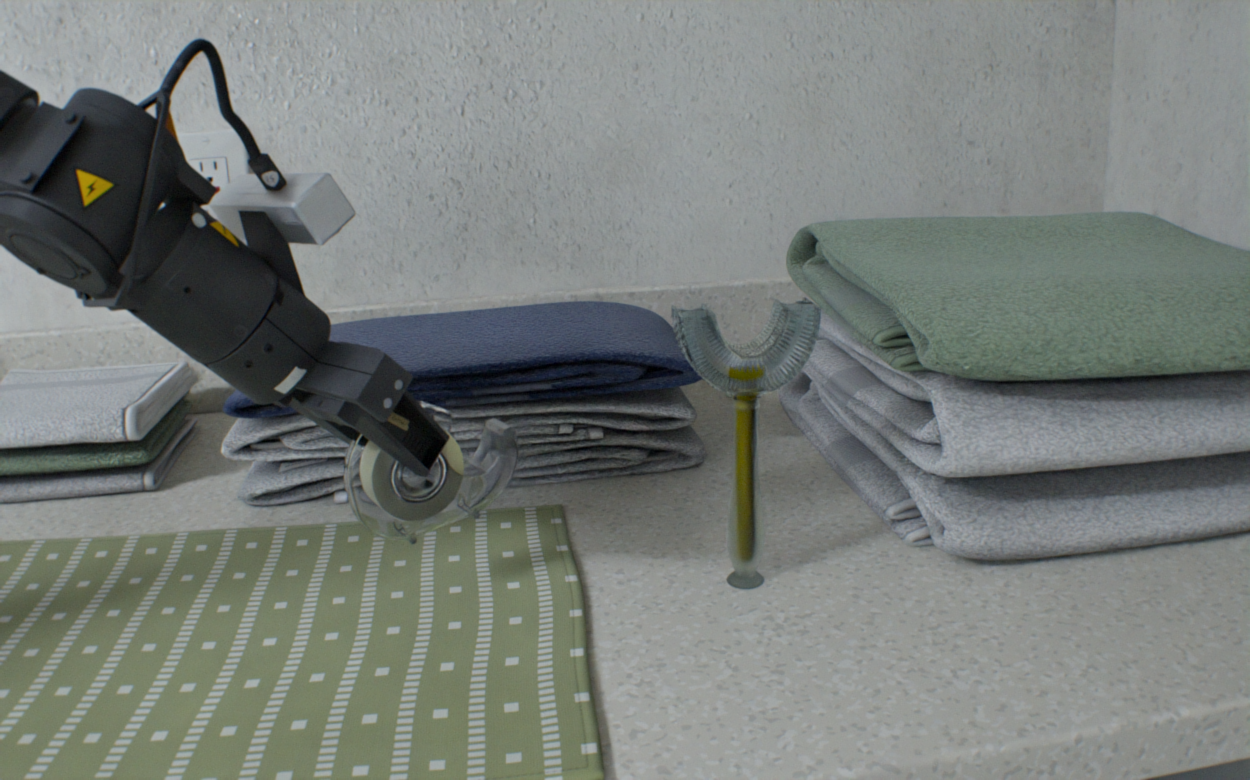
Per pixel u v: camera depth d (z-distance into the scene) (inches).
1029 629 21.83
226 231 18.42
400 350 30.66
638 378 30.33
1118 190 40.54
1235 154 33.42
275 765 17.99
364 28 35.39
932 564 24.90
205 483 31.15
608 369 29.82
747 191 39.25
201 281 17.71
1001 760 18.16
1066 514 24.61
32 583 24.77
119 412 29.53
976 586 23.76
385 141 36.66
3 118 15.64
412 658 21.46
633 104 37.64
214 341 18.38
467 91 36.60
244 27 34.73
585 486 30.25
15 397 31.80
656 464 31.10
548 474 30.21
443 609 23.42
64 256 16.13
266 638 22.27
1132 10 38.21
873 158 39.62
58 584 24.72
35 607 23.60
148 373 33.63
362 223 37.39
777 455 32.11
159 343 36.62
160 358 36.78
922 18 38.28
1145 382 24.86
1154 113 37.64
